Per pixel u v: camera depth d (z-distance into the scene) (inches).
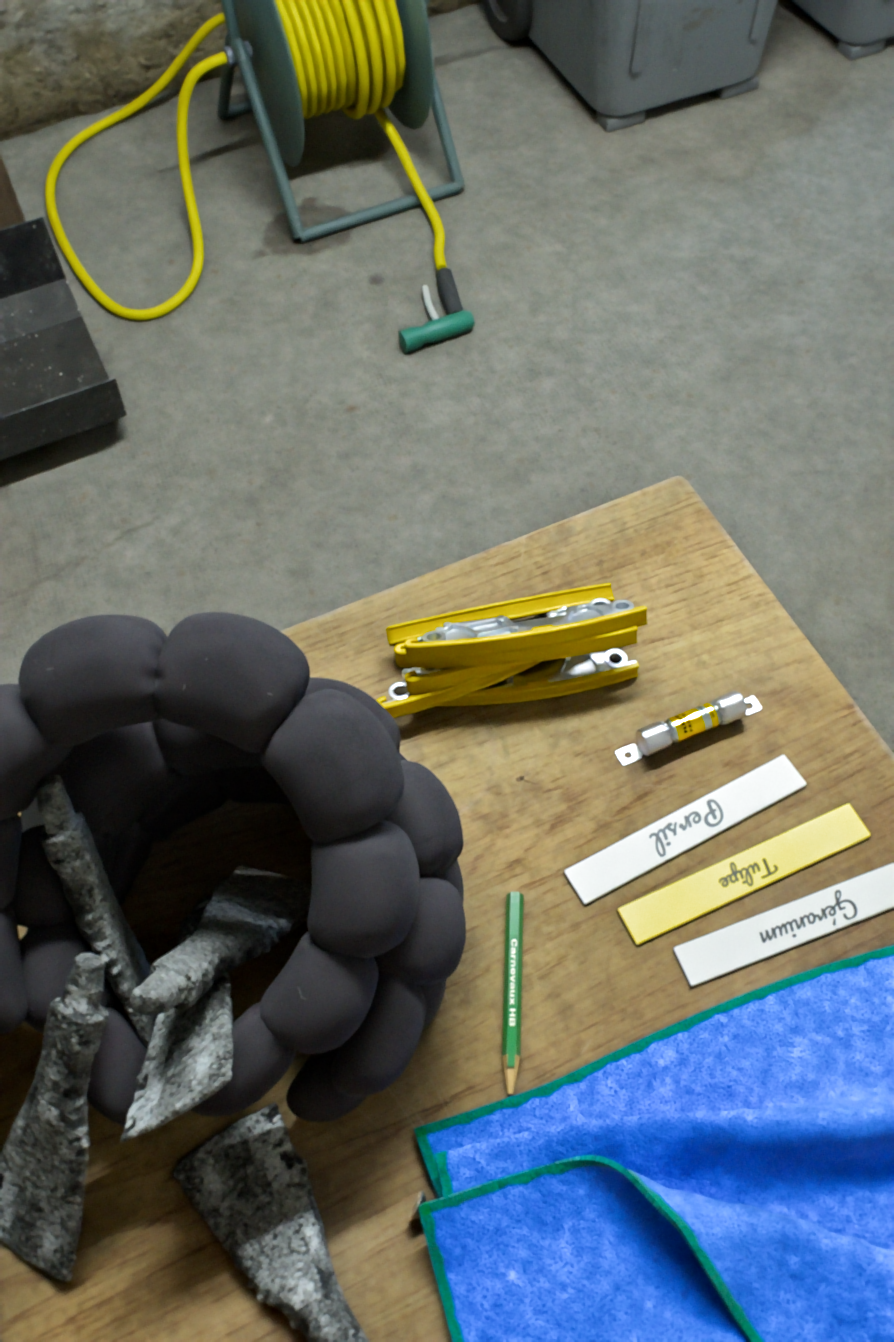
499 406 72.77
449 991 20.08
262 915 19.29
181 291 77.86
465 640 21.83
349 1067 17.35
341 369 74.70
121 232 82.17
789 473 69.55
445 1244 17.61
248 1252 17.70
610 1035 19.64
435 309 77.39
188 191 80.53
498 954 20.40
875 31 89.61
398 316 77.12
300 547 67.39
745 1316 17.00
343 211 82.81
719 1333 17.06
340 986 16.52
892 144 85.72
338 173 85.06
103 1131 18.99
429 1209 17.63
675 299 77.46
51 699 16.21
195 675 16.15
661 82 84.85
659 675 23.25
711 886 20.87
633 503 25.52
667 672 23.29
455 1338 17.17
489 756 22.40
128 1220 18.28
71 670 16.15
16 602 65.80
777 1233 17.41
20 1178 17.69
